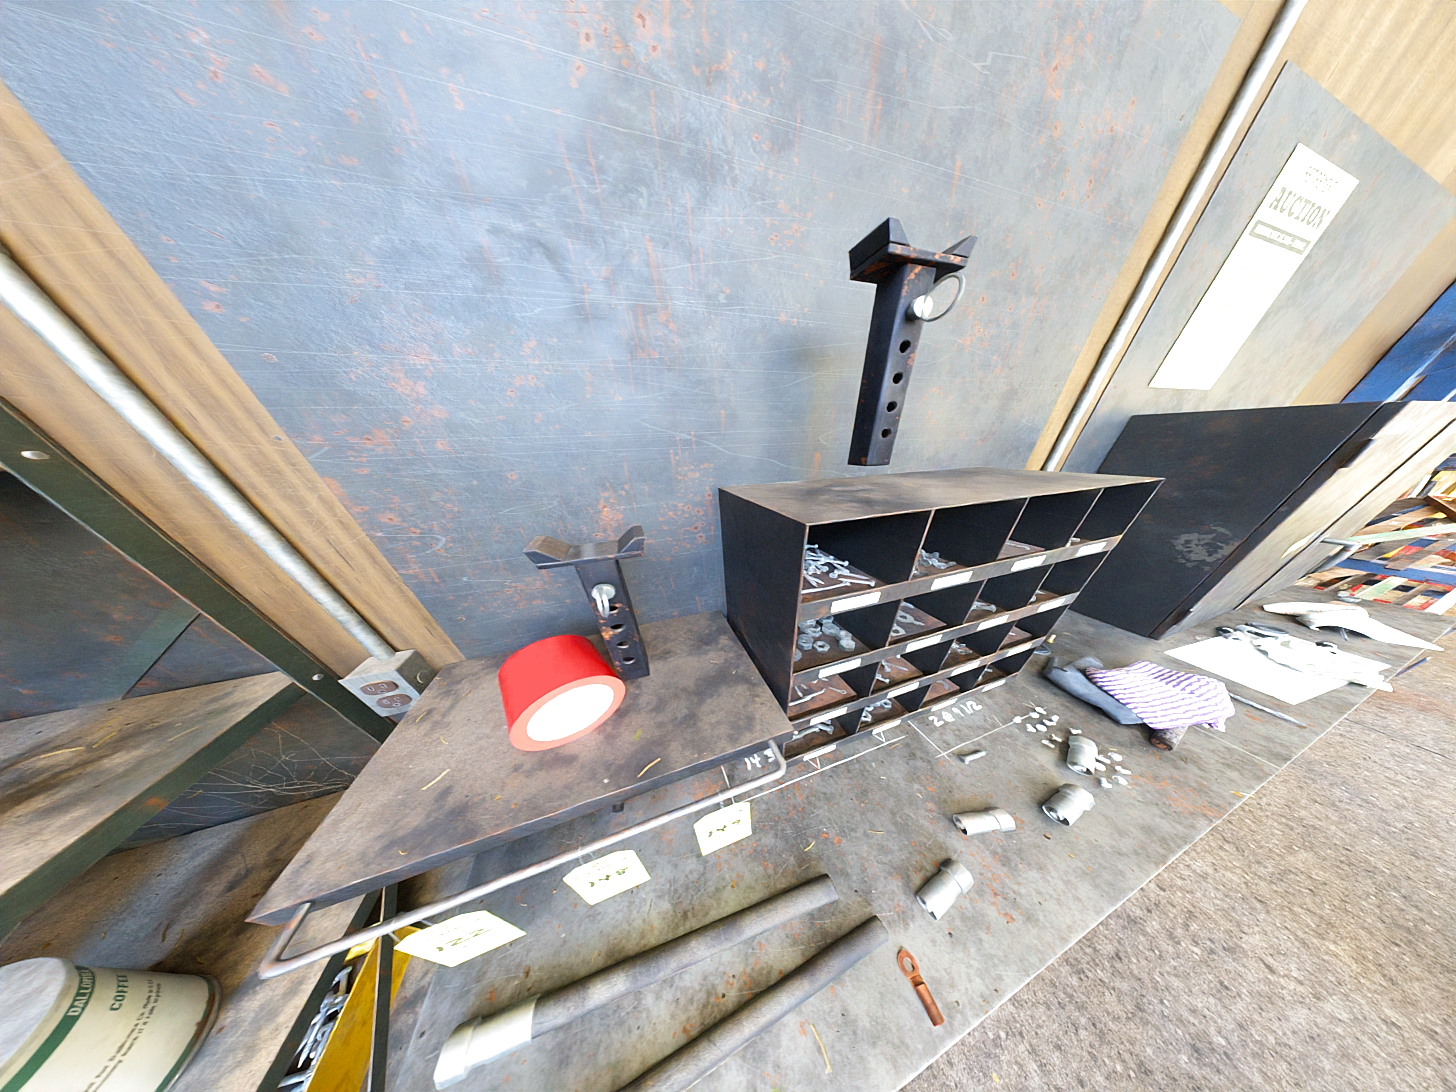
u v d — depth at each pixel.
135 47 0.182
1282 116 0.440
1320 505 0.572
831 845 0.383
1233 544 0.603
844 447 0.483
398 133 0.223
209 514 0.293
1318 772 1.100
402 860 0.234
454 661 0.455
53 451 0.241
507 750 0.317
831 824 0.404
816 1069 0.247
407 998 0.476
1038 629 0.566
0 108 0.180
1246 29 0.371
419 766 0.304
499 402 0.319
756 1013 0.264
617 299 0.308
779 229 0.321
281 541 0.312
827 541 0.447
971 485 0.390
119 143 0.194
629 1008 0.277
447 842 0.244
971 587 0.397
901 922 0.320
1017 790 0.435
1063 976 0.706
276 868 0.408
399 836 0.249
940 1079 0.598
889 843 0.383
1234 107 0.405
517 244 0.269
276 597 0.344
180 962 0.334
